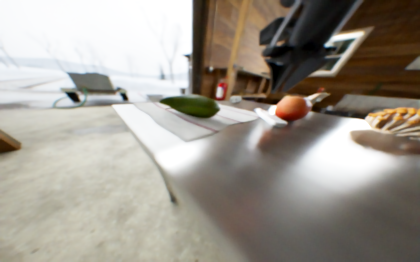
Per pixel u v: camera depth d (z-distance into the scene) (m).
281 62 0.170
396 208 0.081
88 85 2.788
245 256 0.052
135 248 0.529
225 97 2.018
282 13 2.223
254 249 0.054
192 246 0.552
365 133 0.251
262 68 2.912
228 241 0.056
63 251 0.501
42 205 0.664
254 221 0.065
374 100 1.046
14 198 0.686
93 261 0.482
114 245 0.532
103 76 2.861
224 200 0.076
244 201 0.076
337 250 0.056
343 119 0.384
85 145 1.253
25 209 0.638
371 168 0.126
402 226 0.070
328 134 0.223
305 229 0.064
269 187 0.089
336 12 0.127
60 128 1.575
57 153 1.093
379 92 2.199
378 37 1.986
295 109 0.251
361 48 2.144
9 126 1.506
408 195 0.094
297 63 0.165
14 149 1.074
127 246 0.533
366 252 0.057
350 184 0.100
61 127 1.606
